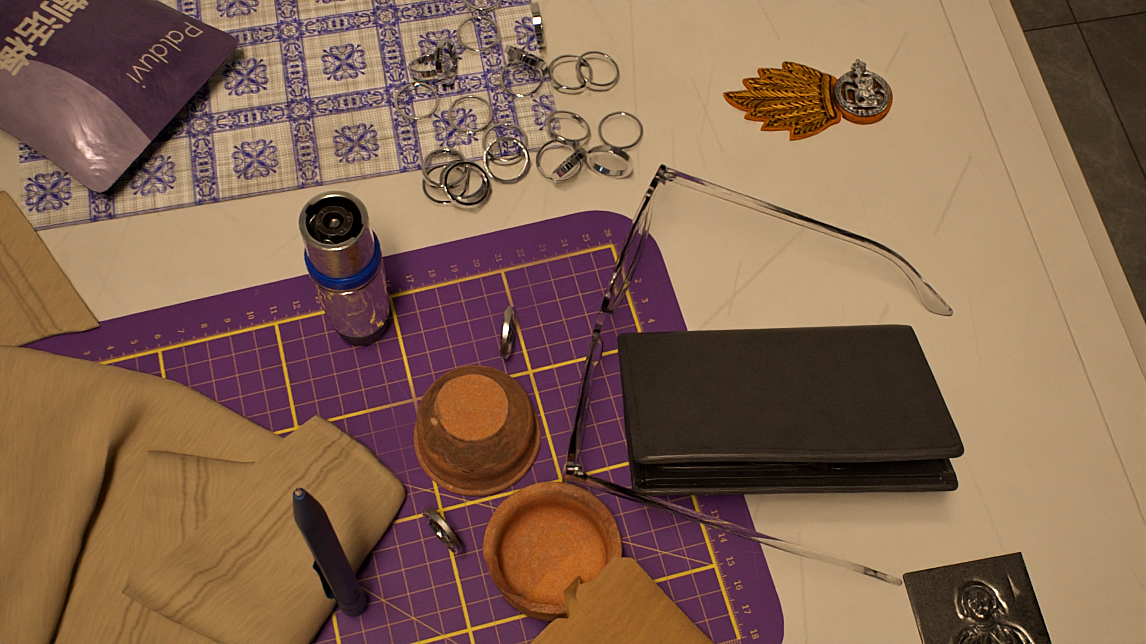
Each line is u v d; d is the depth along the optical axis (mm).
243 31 671
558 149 645
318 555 465
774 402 548
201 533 536
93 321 599
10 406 573
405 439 578
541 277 612
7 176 637
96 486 547
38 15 636
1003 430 584
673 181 589
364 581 551
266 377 590
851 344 581
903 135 649
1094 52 1780
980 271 618
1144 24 1800
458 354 595
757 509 568
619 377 591
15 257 615
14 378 576
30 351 583
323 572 485
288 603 524
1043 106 680
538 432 576
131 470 564
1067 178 662
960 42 674
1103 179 1696
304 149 641
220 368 592
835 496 571
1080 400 591
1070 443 582
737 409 544
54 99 620
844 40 673
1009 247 623
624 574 517
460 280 611
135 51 633
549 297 608
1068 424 586
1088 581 556
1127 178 1697
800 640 545
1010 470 577
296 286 609
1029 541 563
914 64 667
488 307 605
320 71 661
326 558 469
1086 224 651
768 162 642
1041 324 606
